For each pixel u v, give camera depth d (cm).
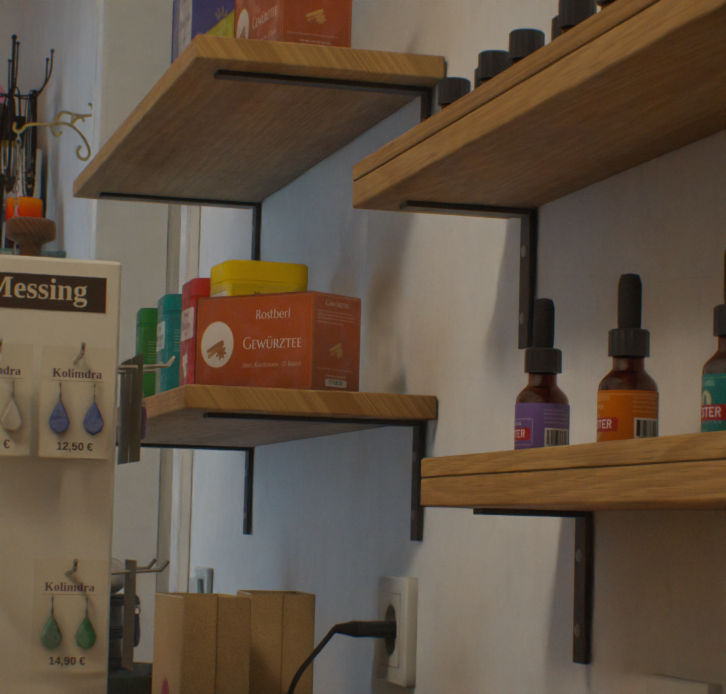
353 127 193.5
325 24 174.5
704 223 121.5
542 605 144.8
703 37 97.1
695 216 122.8
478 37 164.3
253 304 175.2
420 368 175.7
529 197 144.1
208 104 184.9
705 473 95.6
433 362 172.1
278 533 224.1
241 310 175.9
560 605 141.4
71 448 137.5
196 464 271.4
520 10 154.8
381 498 185.5
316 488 208.7
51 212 443.8
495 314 157.3
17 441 136.6
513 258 153.9
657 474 100.9
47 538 138.4
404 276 181.5
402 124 184.3
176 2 220.1
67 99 425.0
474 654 158.6
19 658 137.4
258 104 184.3
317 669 205.1
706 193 121.4
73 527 138.9
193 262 275.5
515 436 130.9
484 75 139.7
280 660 178.5
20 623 137.6
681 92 109.1
